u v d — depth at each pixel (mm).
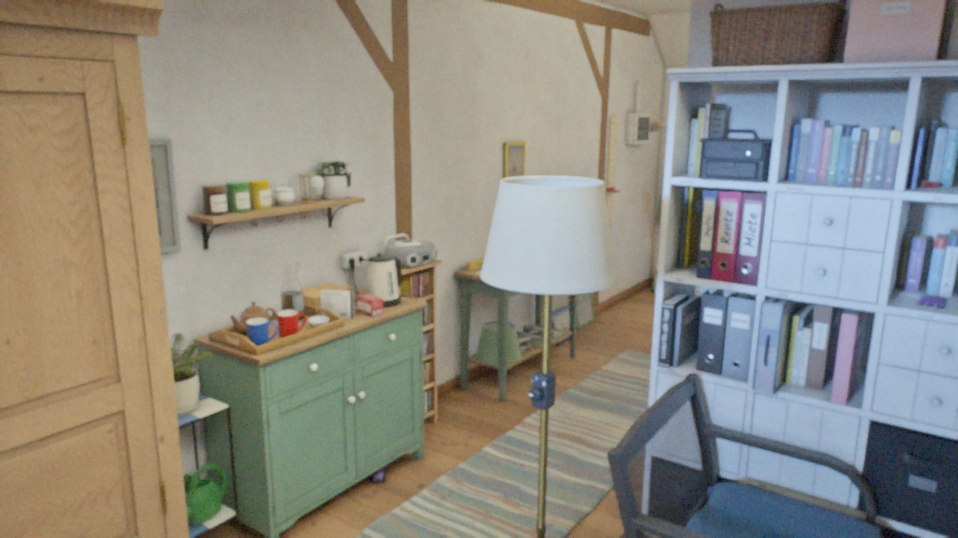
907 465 2210
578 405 4083
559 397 4188
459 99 3963
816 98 2550
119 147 1832
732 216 2372
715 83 2605
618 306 6152
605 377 4505
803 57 2219
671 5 5373
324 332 2815
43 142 1685
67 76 1706
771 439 2439
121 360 1917
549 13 4634
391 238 3557
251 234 2921
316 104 3112
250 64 2805
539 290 1519
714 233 2424
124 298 1899
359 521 2941
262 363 2530
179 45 2550
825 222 2186
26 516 1775
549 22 4653
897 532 2373
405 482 3247
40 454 1781
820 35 2176
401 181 3649
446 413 3978
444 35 3776
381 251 3599
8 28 1592
